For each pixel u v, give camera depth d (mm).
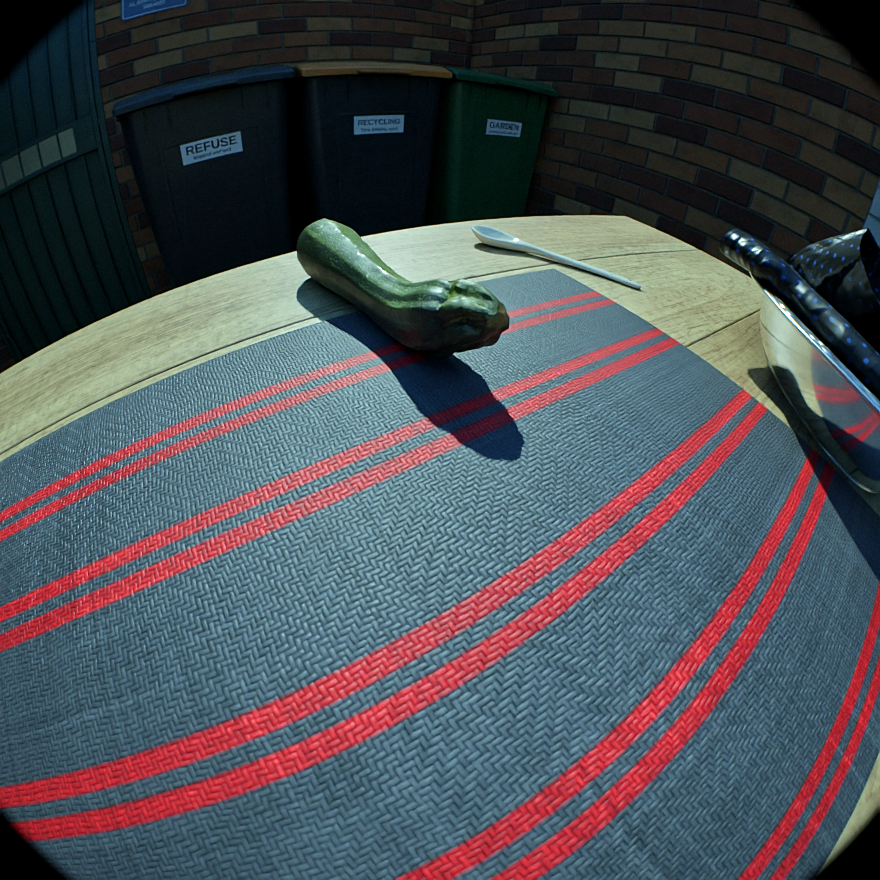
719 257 1118
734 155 862
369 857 53
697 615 94
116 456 125
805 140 617
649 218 1293
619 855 51
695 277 300
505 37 1280
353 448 134
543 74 1278
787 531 112
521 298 221
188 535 106
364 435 138
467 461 132
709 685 79
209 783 60
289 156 1264
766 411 163
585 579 103
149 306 221
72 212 1062
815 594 93
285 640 88
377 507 118
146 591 91
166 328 197
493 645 90
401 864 52
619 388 165
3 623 70
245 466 126
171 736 65
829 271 146
